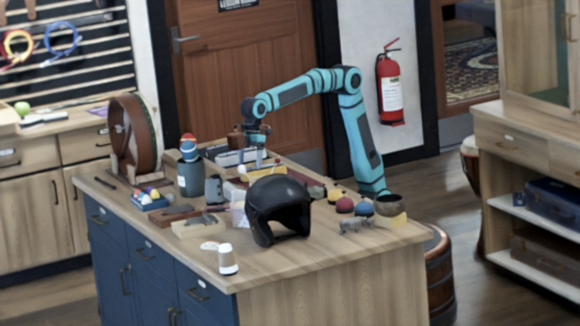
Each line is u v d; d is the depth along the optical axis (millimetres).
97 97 8182
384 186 6474
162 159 6399
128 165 6358
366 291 5486
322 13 8682
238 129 5817
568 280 6787
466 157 7399
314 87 6076
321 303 5410
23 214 7687
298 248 5469
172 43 8402
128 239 6186
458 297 7066
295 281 5339
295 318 5375
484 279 7251
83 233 7861
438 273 6456
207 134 8651
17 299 7593
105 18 8040
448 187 8661
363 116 6319
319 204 5932
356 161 6395
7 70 7934
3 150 7558
